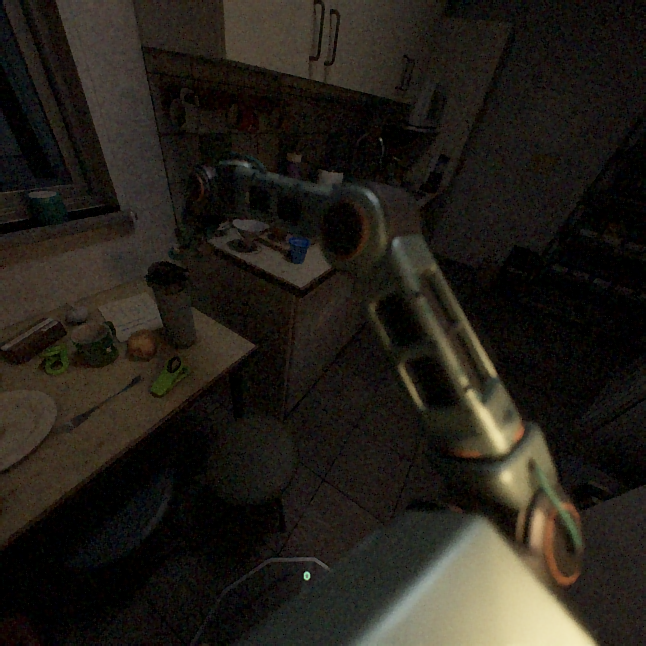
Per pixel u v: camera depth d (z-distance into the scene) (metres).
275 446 0.913
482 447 0.253
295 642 0.164
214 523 1.102
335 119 1.619
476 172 2.816
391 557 0.202
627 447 1.556
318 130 1.535
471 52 1.992
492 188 2.811
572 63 2.151
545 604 0.180
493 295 2.950
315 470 1.317
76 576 0.930
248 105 1.044
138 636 0.852
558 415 1.801
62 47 0.659
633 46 1.967
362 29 0.998
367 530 1.161
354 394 1.692
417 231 0.305
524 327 2.557
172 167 0.961
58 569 0.936
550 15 2.092
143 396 0.680
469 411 0.252
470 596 0.178
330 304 1.255
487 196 2.866
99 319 0.852
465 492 0.297
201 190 0.459
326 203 0.292
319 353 1.458
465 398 0.254
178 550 1.023
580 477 1.325
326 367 1.724
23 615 0.567
